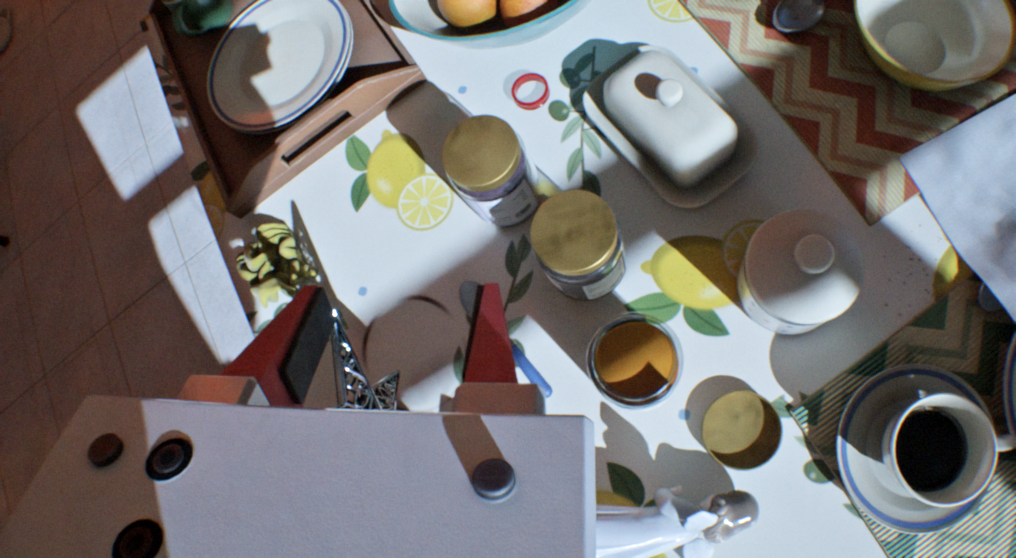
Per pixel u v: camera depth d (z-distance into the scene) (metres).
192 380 0.122
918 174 0.491
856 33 0.539
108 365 1.676
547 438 0.087
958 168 0.482
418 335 0.595
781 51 0.556
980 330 0.447
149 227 1.757
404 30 0.695
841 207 0.510
